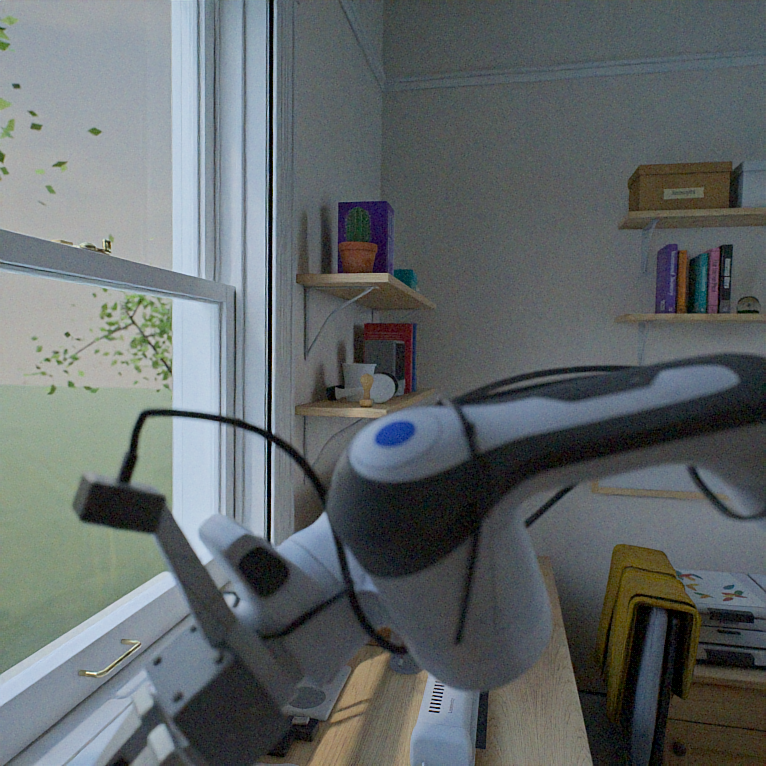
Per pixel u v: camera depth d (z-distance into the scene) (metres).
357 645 0.405
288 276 1.320
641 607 1.519
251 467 1.269
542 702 1.298
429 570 0.312
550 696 1.321
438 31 2.250
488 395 0.385
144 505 0.350
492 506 0.308
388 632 1.553
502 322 2.252
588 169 2.170
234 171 1.247
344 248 1.421
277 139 1.234
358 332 2.030
